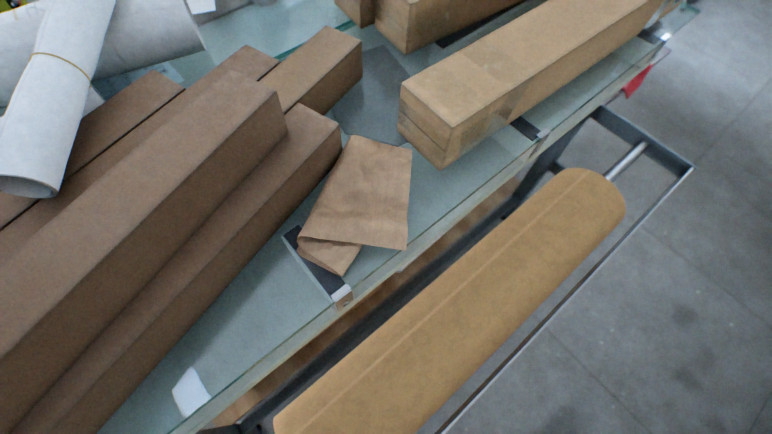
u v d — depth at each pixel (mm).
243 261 415
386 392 485
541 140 525
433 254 1085
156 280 347
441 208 533
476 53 476
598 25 506
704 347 1141
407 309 574
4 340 255
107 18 471
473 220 1142
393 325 554
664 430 1030
